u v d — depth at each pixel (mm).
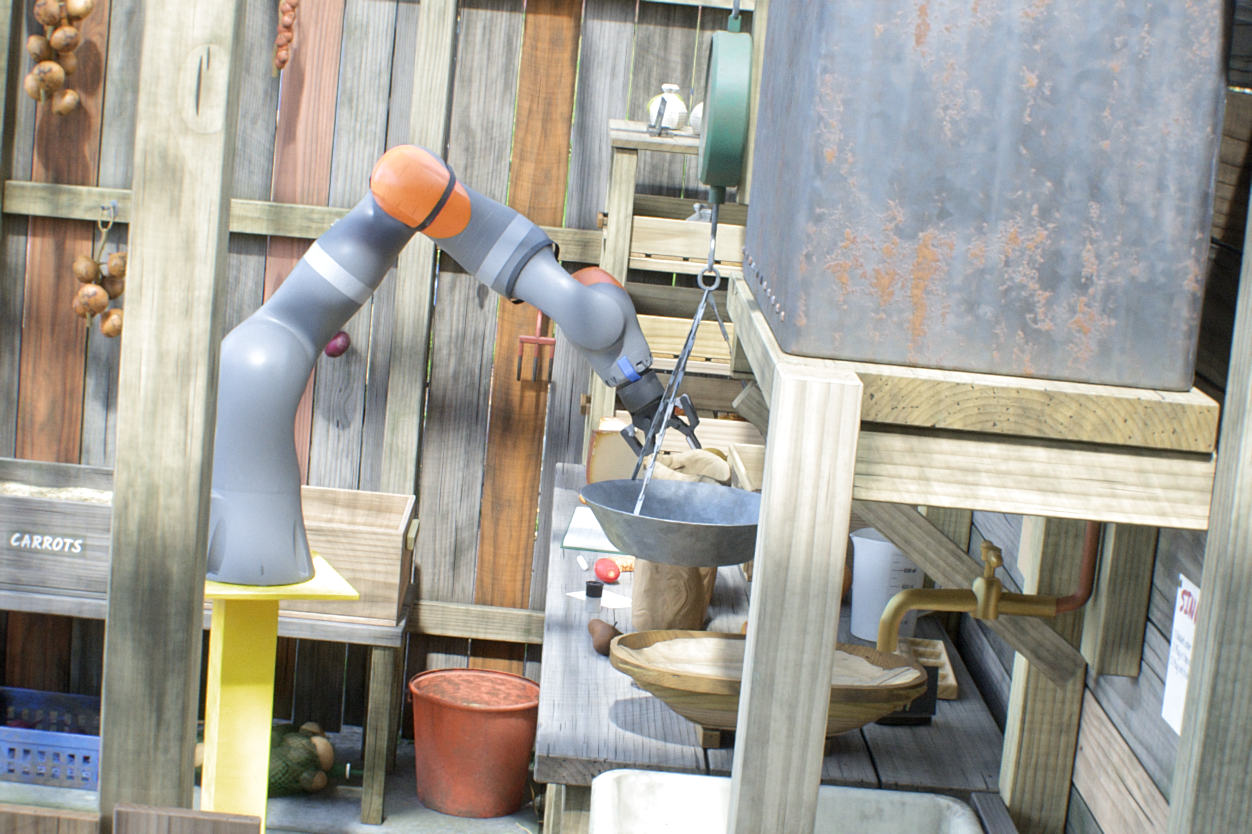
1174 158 2242
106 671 2184
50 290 5729
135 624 2177
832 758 3194
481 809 5522
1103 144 2239
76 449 5791
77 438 5787
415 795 5642
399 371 5697
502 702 5723
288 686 5892
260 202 5671
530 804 5659
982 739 3340
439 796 5529
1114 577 2757
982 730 3382
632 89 5677
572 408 5795
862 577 3798
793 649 2190
